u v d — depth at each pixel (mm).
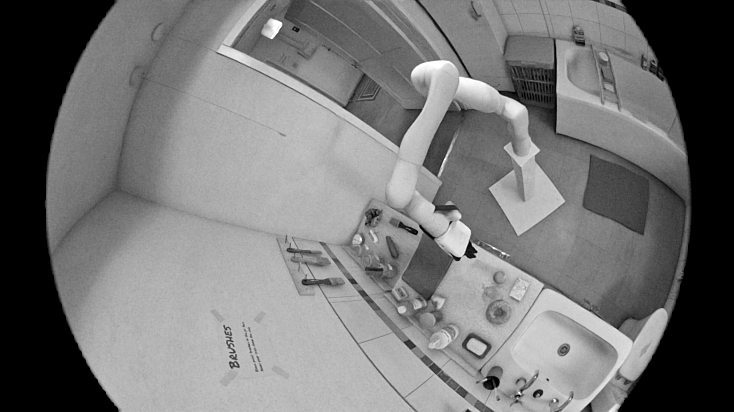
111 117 219
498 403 352
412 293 903
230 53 573
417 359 568
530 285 531
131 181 461
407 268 947
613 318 392
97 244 166
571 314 362
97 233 184
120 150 367
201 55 496
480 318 632
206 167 727
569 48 579
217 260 598
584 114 661
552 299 445
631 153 427
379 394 381
